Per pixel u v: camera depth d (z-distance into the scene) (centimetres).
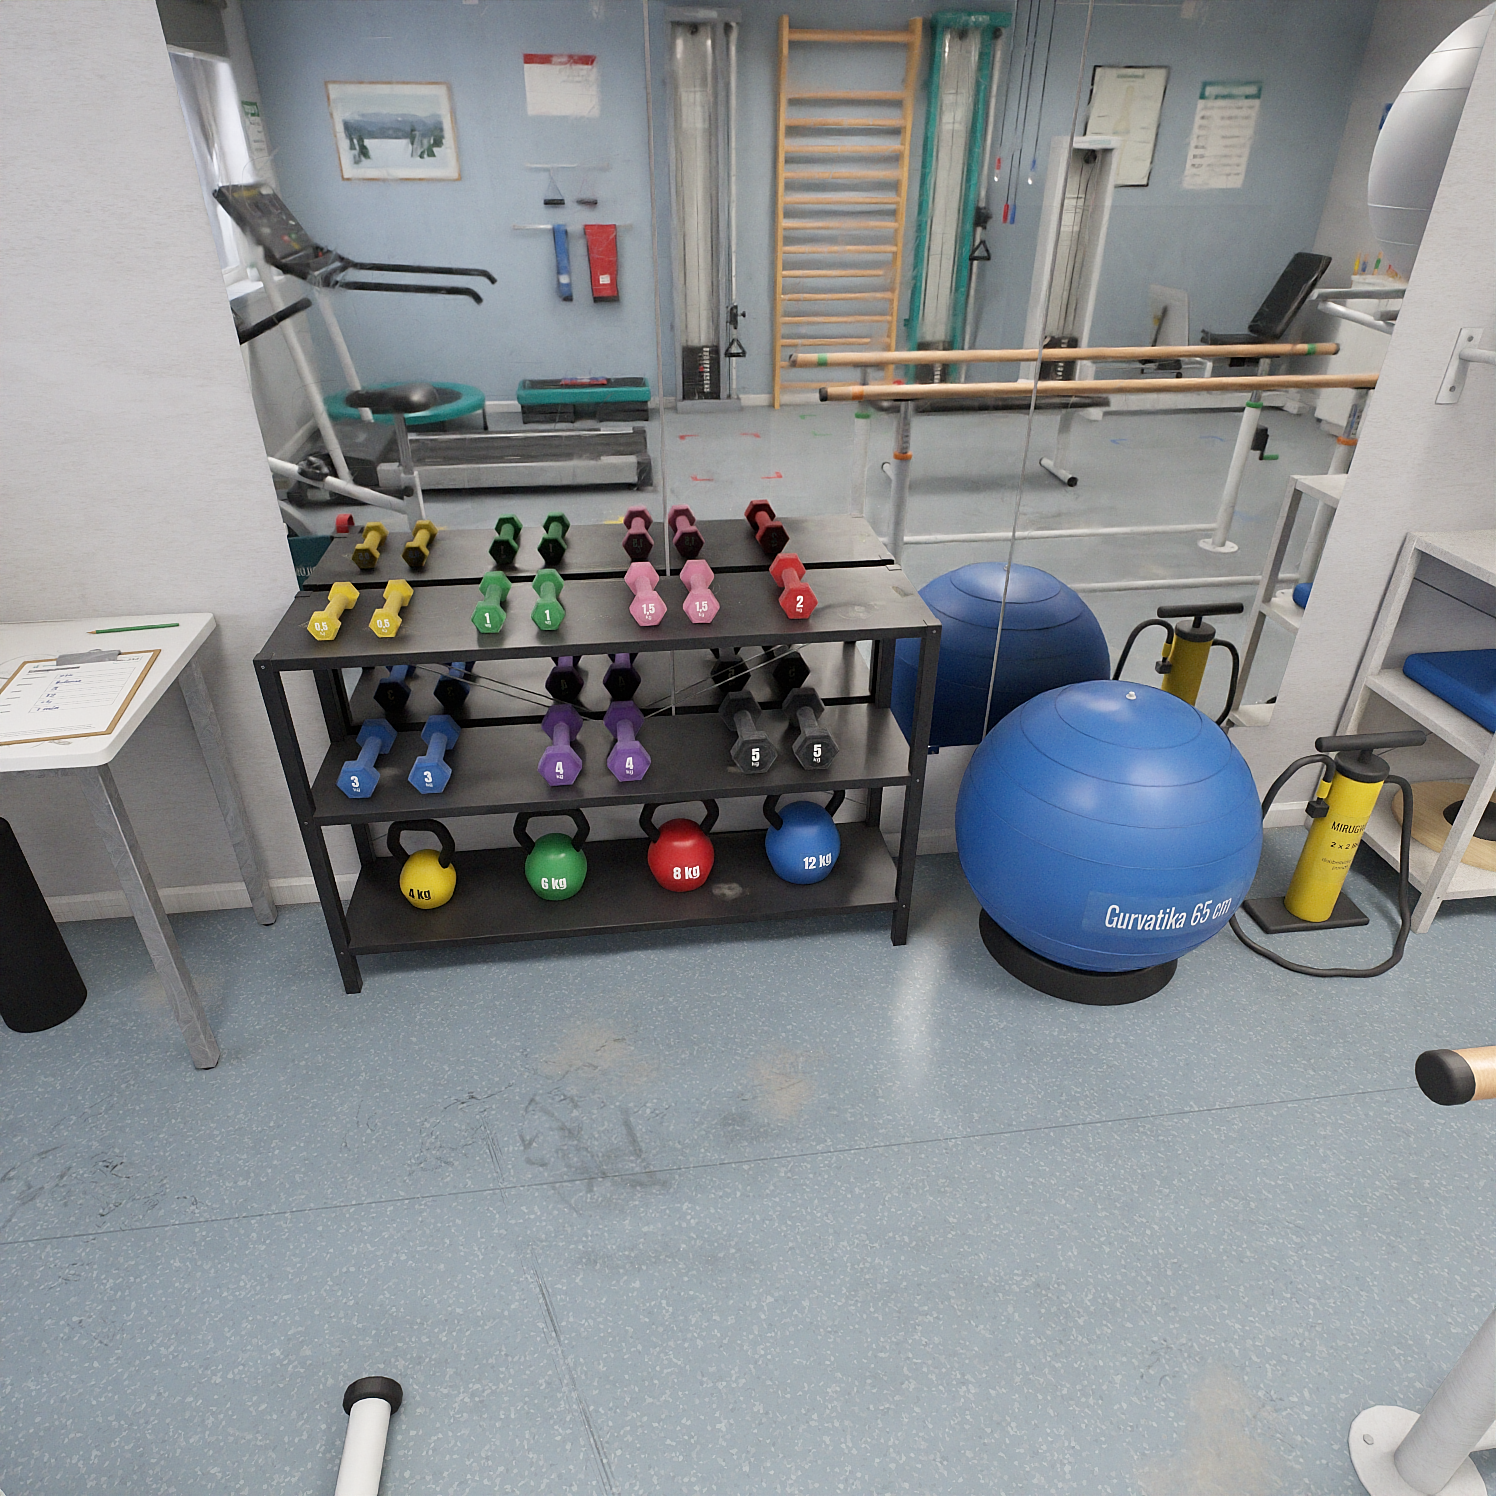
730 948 228.5
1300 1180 177.7
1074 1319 156.6
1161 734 191.6
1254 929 234.5
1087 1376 149.4
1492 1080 89.5
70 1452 140.3
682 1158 181.2
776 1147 183.3
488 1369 150.0
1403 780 219.5
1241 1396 147.0
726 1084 195.5
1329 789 220.0
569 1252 165.8
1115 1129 186.8
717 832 244.8
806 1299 159.2
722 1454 140.3
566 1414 144.7
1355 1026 208.8
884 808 251.1
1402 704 233.0
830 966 223.6
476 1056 201.3
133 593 199.3
